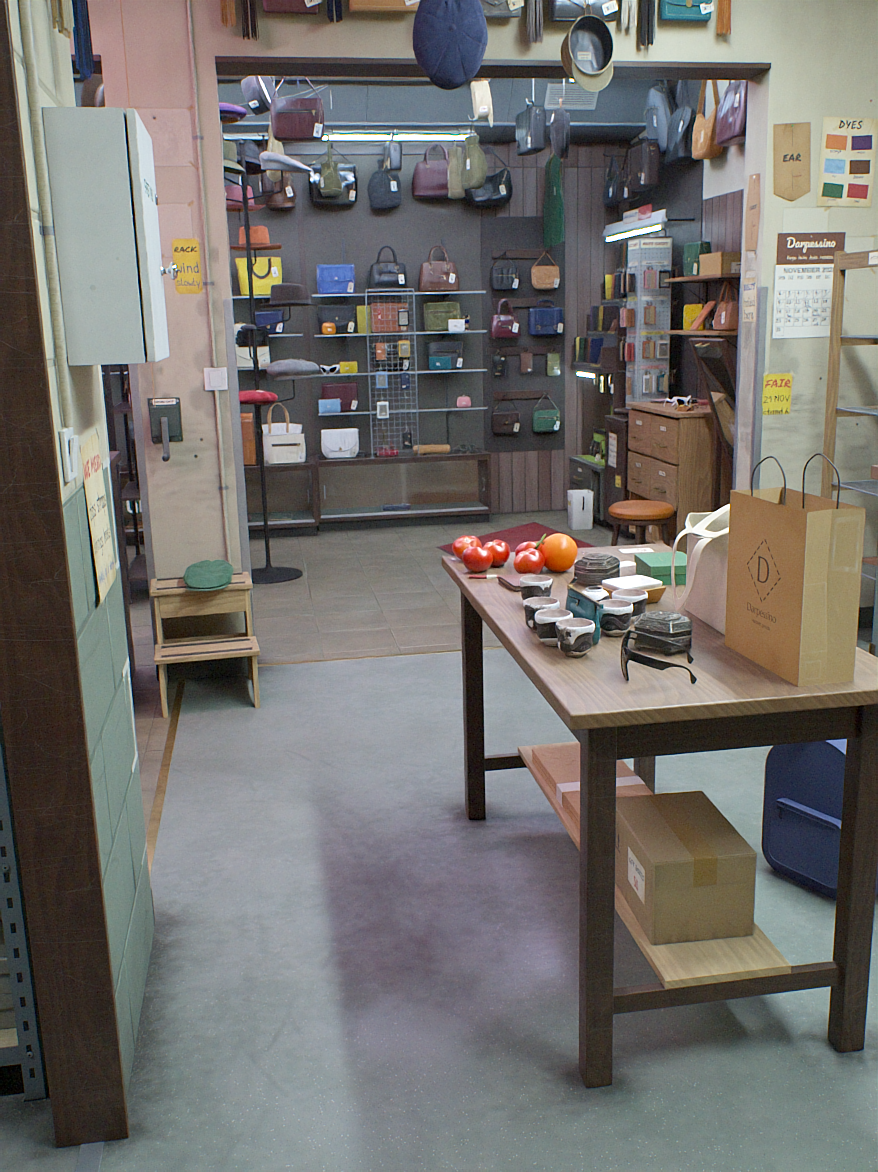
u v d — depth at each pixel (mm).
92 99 5143
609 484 7264
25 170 1588
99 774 1984
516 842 3029
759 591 2039
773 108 4385
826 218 4523
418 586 5964
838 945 2115
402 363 7579
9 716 1753
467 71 3479
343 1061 2151
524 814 3198
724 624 2257
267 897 2772
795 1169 1851
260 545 7174
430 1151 1912
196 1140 1952
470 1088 2066
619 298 7446
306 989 2386
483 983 2391
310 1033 2238
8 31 1535
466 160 6870
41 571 1710
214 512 4379
